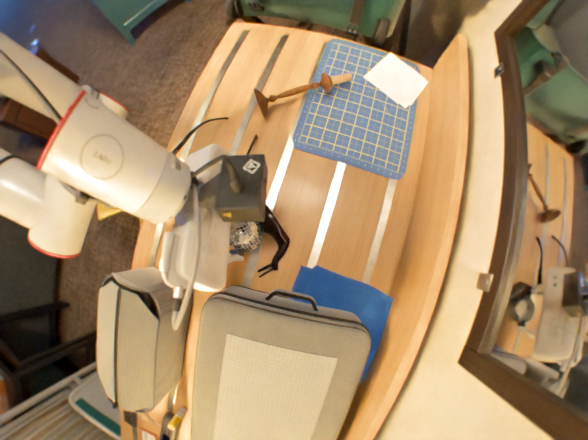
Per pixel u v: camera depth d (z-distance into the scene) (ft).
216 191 0.726
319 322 0.958
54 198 0.570
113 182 0.511
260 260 1.284
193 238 0.795
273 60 1.374
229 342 0.950
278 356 0.941
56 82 0.799
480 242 0.773
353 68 1.358
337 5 1.216
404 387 0.902
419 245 1.073
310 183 1.311
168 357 1.015
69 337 2.902
